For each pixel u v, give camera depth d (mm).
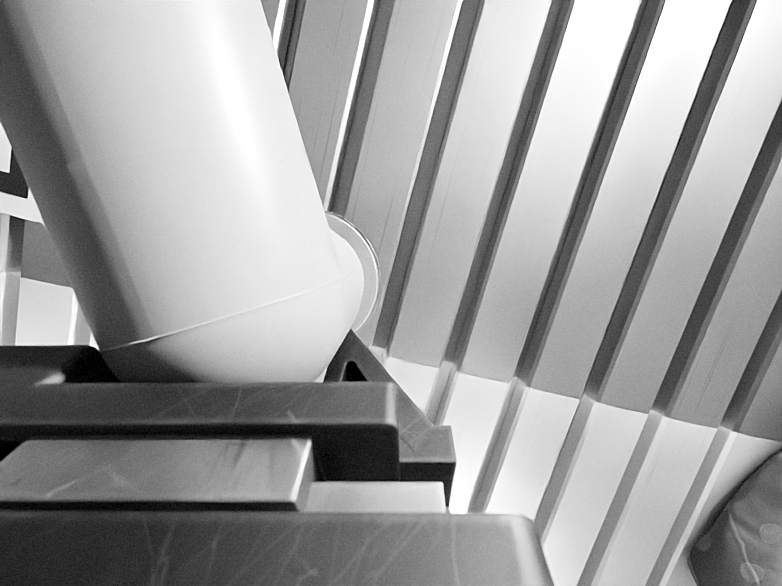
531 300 142
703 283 149
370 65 139
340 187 147
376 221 137
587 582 169
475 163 133
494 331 144
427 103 130
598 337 144
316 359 60
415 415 67
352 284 80
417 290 142
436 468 60
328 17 125
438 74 128
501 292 141
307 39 127
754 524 144
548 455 153
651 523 159
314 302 56
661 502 157
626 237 137
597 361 156
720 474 154
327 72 128
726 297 141
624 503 159
